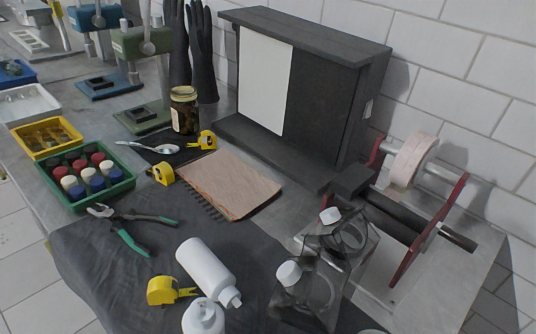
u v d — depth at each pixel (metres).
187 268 0.598
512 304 0.861
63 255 0.641
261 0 1.010
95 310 0.590
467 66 0.705
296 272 0.366
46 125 0.949
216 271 0.574
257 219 0.756
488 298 0.902
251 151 0.947
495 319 0.914
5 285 1.515
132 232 0.694
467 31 0.679
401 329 0.582
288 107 0.903
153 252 0.660
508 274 0.835
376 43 0.746
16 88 1.070
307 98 0.843
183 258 0.604
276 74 0.883
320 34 0.763
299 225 0.753
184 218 0.737
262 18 0.827
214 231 0.715
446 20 0.696
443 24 0.703
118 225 0.680
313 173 0.873
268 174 0.885
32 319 1.409
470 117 0.743
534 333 0.853
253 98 0.988
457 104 0.750
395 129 0.882
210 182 0.817
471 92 0.720
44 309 1.446
